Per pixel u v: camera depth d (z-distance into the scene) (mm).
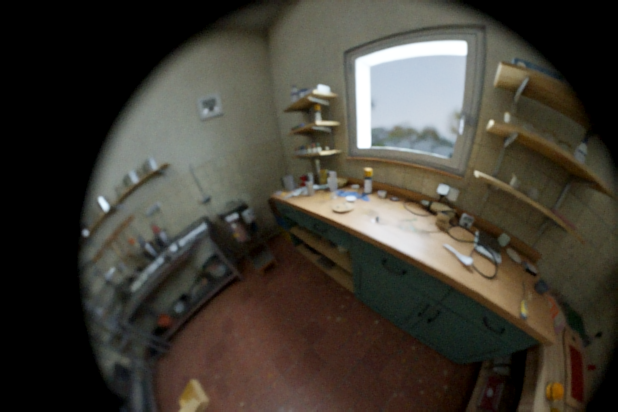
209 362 765
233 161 1118
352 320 1217
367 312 1268
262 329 1121
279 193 1196
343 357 984
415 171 794
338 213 789
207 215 1162
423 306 693
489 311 399
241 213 1237
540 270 445
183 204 832
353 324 1189
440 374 804
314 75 570
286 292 1436
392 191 995
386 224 678
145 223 459
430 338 850
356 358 978
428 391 726
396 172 890
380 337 1094
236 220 1216
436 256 519
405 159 803
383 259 693
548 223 317
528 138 160
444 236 616
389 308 993
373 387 805
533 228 410
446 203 766
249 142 1133
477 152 457
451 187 681
